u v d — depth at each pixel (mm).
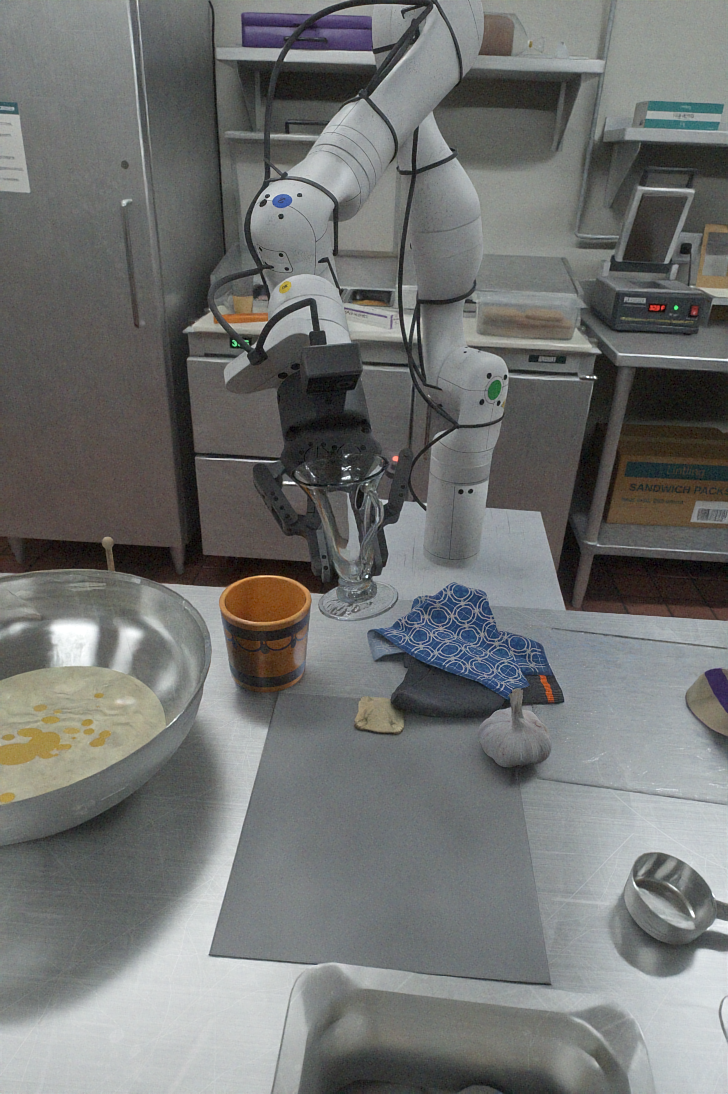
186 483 2441
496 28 2166
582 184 2507
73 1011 442
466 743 657
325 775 617
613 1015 354
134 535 2437
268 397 2180
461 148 2510
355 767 626
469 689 706
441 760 637
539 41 2210
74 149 1881
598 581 2689
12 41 1774
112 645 708
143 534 2433
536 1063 368
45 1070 413
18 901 505
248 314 2142
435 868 540
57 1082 408
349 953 480
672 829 581
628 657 783
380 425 2199
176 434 2312
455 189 846
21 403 2235
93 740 616
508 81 2406
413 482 2282
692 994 465
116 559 2706
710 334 2341
